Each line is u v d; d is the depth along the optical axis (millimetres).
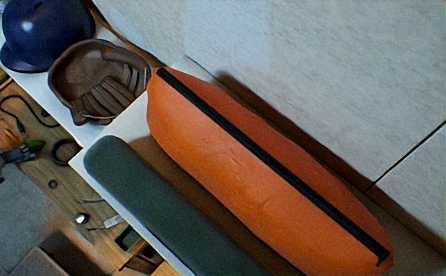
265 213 662
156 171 732
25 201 2829
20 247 2718
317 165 682
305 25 531
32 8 1000
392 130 564
